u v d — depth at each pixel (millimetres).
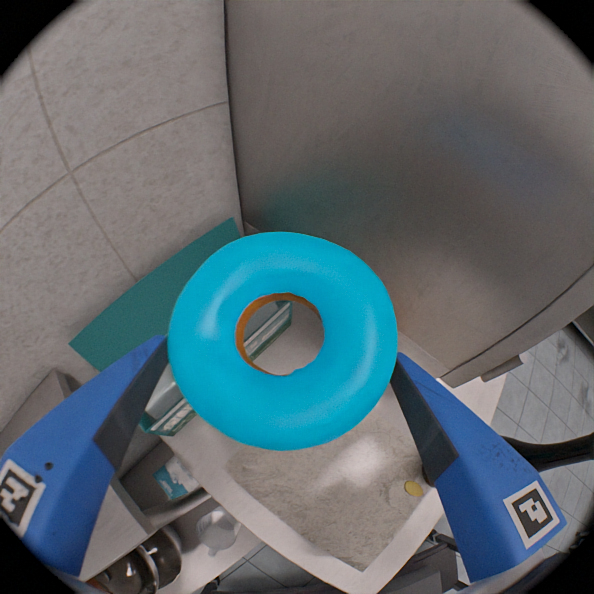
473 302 206
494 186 132
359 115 168
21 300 161
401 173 181
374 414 386
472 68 88
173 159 242
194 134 241
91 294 249
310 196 272
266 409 81
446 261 204
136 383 69
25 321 174
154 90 166
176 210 294
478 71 86
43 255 169
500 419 1116
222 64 196
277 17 130
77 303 236
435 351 287
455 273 204
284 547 258
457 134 128
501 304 182
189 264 335
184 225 320
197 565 435
